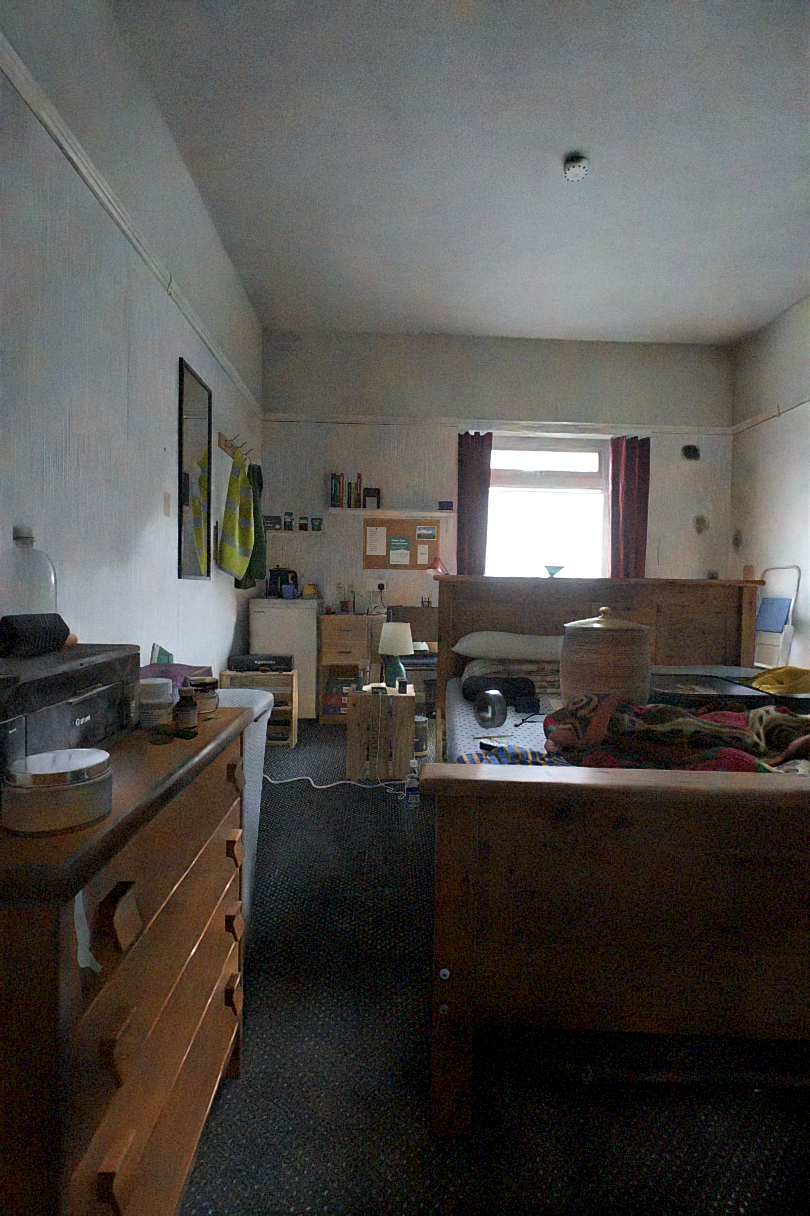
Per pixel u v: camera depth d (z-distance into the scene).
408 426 4.440
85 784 0.535
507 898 0.979
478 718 1.902
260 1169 0.928
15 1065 0.475
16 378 1.501
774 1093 1.088
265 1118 1.018
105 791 0.557
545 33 2.031
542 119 2.401
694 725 1.439
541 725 1.941
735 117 2.374
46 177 1.617
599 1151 0.969
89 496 1.879
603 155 2.593
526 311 4.048
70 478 1.764
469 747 1.644
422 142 2.536
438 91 2.276
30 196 1.547
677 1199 0.894
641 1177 0.927
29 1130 0.477
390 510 4.229
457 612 3.053
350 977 1.391
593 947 0.979
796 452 3.840
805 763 1.274
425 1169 0.933
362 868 1.934
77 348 1.792
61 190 1.691
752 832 0.958
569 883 0.982
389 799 2.574
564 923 0.985
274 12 1.975
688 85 2.228
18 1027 0.474
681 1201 0.891
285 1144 0.971
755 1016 0.967
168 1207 0.744
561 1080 1.108
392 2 1.934
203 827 0.863
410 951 1.495
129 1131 0.594
